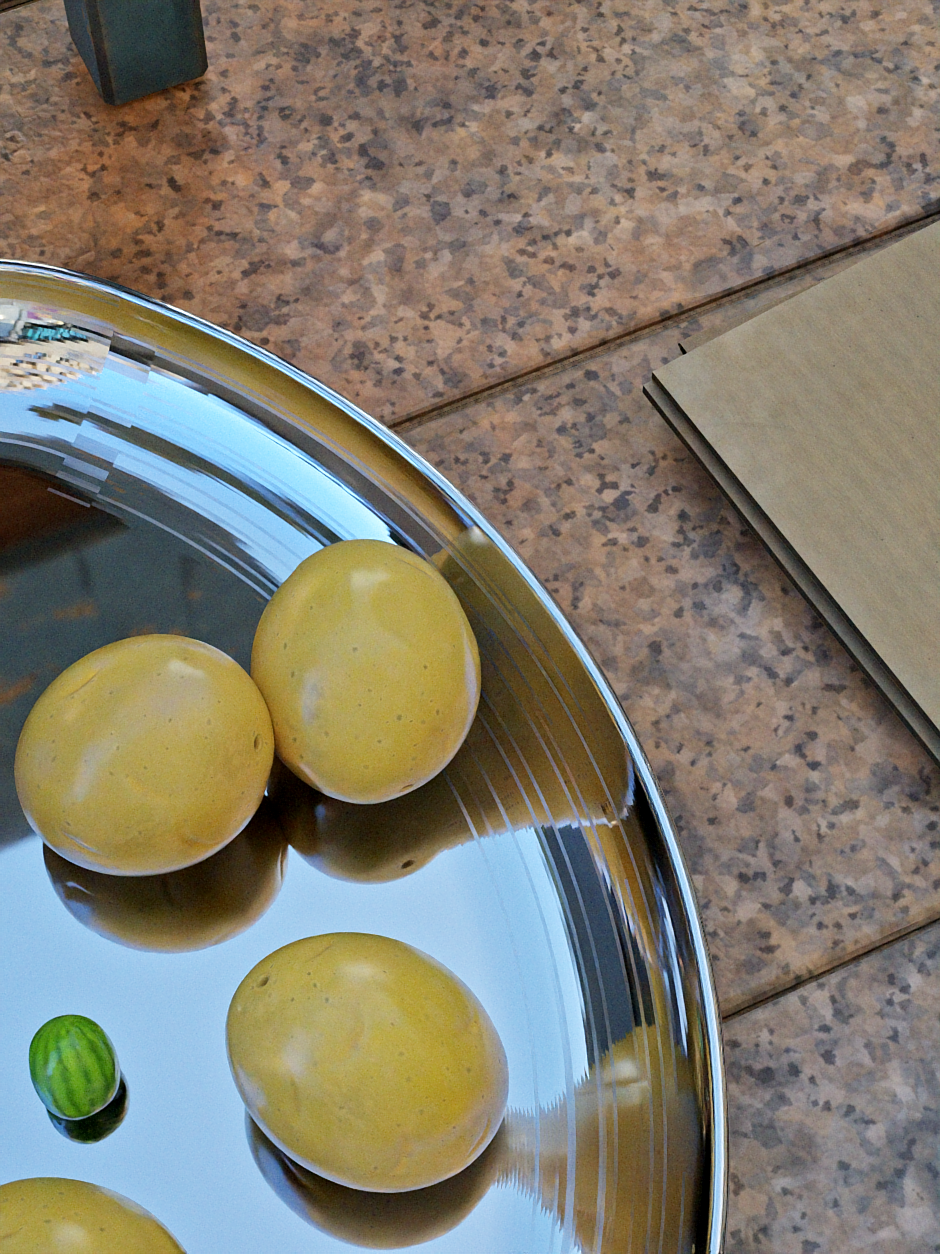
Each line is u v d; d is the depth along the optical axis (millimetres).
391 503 706
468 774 683
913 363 732
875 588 693
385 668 636
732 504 717
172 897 667
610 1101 632
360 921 664
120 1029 648
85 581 715
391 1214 625
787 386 727
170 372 729
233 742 626
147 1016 650
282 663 642
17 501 728
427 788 683
